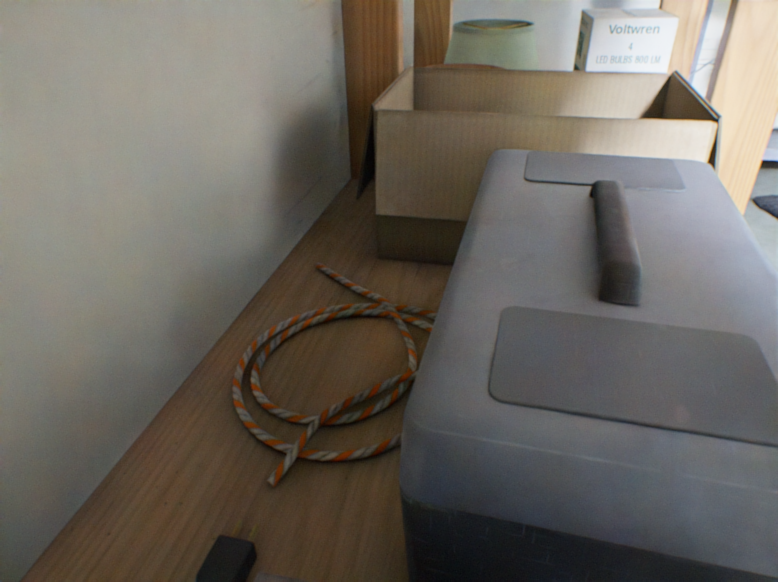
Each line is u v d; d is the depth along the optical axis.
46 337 0.400
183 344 0.570
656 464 0.236
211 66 0.565
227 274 0.641
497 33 1.120
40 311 0.393
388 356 0.578
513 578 0.295
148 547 0.402
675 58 1.274
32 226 0.379
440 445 0.259
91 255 0.434
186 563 0.391
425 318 0.634
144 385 0.515
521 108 0.839
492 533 0.278
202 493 0.439
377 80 0.908
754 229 1.312
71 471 0.439
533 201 0.454
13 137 0.358
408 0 1.349
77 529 0.415
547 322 0.310
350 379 0.549
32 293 0.385
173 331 0.550
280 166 0.748
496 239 0.399
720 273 0.354
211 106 0.572
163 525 0.416
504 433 0.250
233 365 0.570
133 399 0.502
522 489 0.258
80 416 0.441
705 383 0.266
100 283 0.446
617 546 0.261
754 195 1.477
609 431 0.244
